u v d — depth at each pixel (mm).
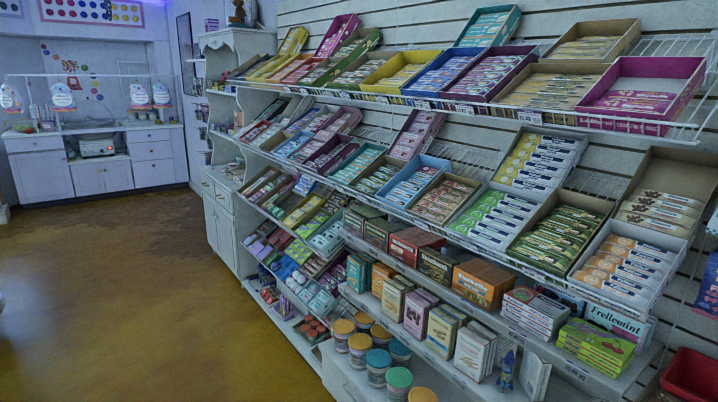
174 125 5167
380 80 1377
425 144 1522
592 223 997
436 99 1102
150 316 2667
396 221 1899
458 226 1156
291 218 2125
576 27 1079
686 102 743
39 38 4825
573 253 920
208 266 3368
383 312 1680
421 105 1165
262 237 2816
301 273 2335
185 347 2381
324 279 2158
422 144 1512
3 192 4539
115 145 5398
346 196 2073
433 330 1439
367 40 1734
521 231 1023
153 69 5383
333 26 1962
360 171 1613
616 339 990
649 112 734
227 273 3262
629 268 869
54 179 4549
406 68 1414
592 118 792
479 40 1238
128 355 2297
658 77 836
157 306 2782
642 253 887
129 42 5413
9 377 2096
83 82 5224
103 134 4774
